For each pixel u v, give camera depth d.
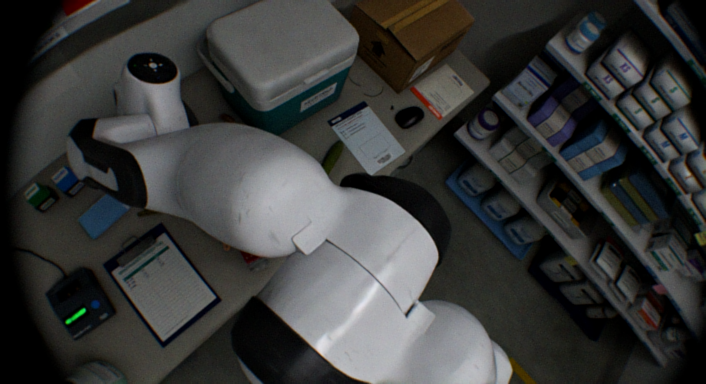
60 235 0.656
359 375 0.219
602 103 1.009
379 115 0.994
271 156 0.229
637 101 0.939
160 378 0.632
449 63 1.151
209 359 1.385
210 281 0.720
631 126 0.997
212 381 1.358
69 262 0.645
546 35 1.359
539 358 1.803
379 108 1.002
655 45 1.063
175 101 0.445
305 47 0.700
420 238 0.261
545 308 1.923
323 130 0.925
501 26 1.483
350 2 1.126
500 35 1.517
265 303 0.225
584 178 1.275
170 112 0.439
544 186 1.650
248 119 0.811
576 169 1.277
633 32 0.973
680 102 0.836
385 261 0.239
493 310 1.828
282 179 0.224
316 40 0.715
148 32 0.663
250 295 0.737
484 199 2.014
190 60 0.832
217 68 0.743
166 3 0.641
